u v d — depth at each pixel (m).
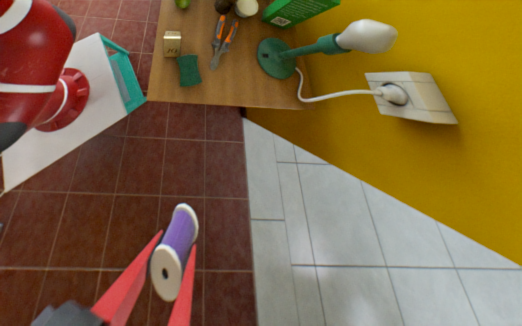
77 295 0.748
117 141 1.002
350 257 0.866
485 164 0.250
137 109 1.084
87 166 0.942
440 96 0.293
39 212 0.850
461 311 0.815
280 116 0.728
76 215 0.856
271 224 0.897
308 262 0.846
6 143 0.308
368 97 0.407
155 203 0.898
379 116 0.382
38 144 0.551
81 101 0.606
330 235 0.896
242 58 0.548
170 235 0.155
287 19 0.542
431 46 0.313
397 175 0.344
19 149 0.541
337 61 0.493
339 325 0.768
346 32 0.304
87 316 0.077
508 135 0.235
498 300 0.840
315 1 0.425
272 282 0.809
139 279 0.132
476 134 0.259
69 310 0.079
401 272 0.856
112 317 0.105
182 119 1.079
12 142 0.321
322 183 0.990
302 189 0.971
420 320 0.793
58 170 0.925
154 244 0.155
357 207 0.955
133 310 0.742
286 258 0.847
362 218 0.936
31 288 0.747
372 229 0.919
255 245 0.858
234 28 0.565
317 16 0.580
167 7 0.611
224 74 0.521
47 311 0.091
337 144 0.472
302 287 0.809
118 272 0.786
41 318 0.088
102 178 0.925
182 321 0.107
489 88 0.252
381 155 0.372
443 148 0.289
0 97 0.298
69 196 0.884
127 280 0.125
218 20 0.603
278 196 0.949
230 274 0.809
